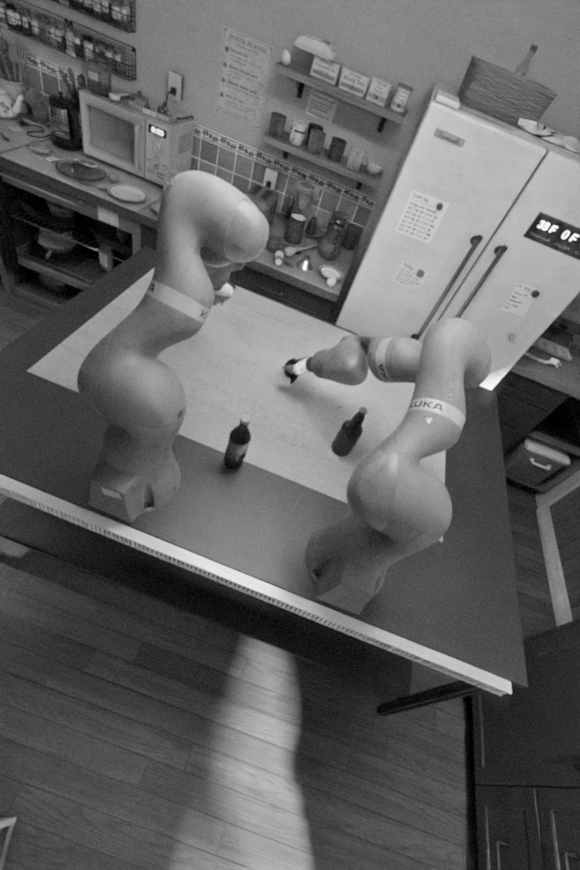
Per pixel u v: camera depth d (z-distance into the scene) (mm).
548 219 1594
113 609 1739
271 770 1544
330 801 1535
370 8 1864
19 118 2373
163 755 1488
